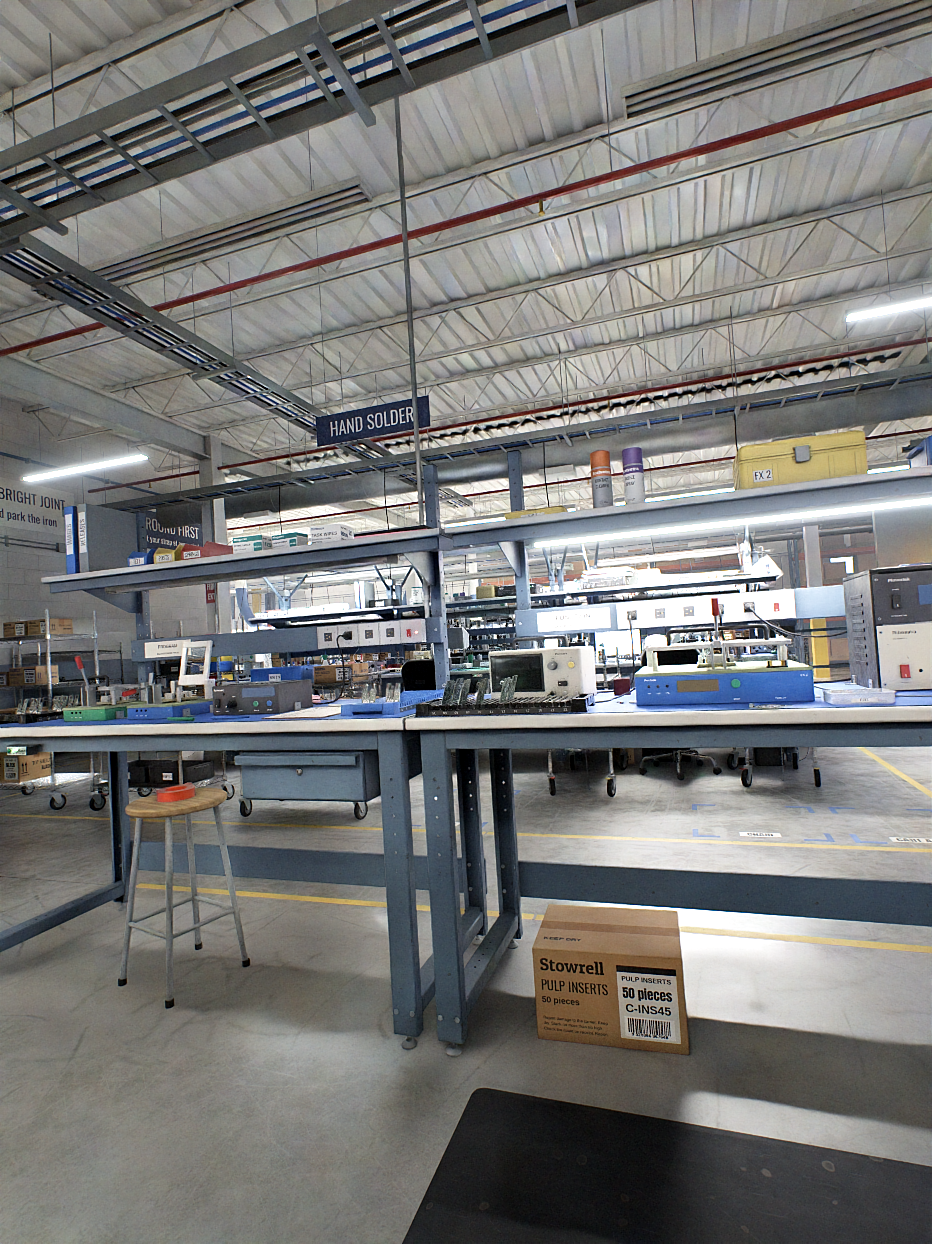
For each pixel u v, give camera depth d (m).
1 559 7.940
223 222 3.648
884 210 5.466
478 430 10.407
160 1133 1.503
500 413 9.594
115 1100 1.627
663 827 3.618
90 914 2.864
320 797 1.861
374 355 7.454
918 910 1.931
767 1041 1.699
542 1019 1.763
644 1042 1.688
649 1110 1.479
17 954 2.506
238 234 3.714
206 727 1.947
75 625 8.832
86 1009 2.069
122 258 3.888
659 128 4.425
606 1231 1.176
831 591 2.017
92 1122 1.554
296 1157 1.405
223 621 8.236
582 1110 1.478
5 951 2.540
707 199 5.181
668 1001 1.674
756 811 3.822
